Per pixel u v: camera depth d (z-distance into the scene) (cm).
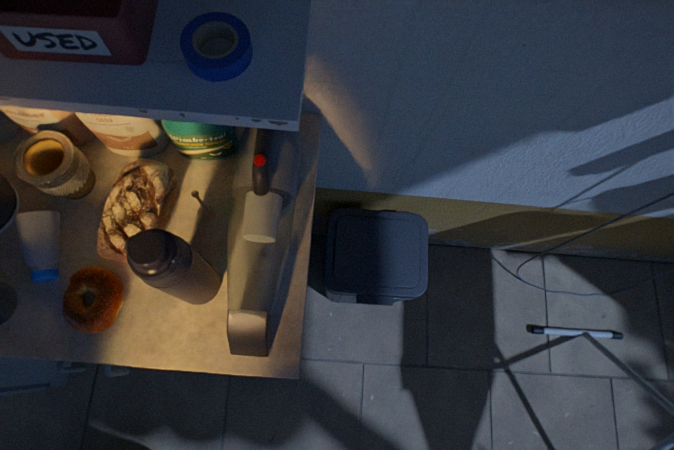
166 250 47.8
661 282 167.3
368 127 86.0
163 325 68.8
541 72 66.3
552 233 143.6
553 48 61.1
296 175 70.3
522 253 167.1
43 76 38.3
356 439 144.0
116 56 37.6
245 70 39.7
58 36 35.3
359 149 95.3
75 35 35.1
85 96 37.9
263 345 64.7
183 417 142.6
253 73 39.7
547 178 102.8
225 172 77.2
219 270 72.0
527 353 155.9
